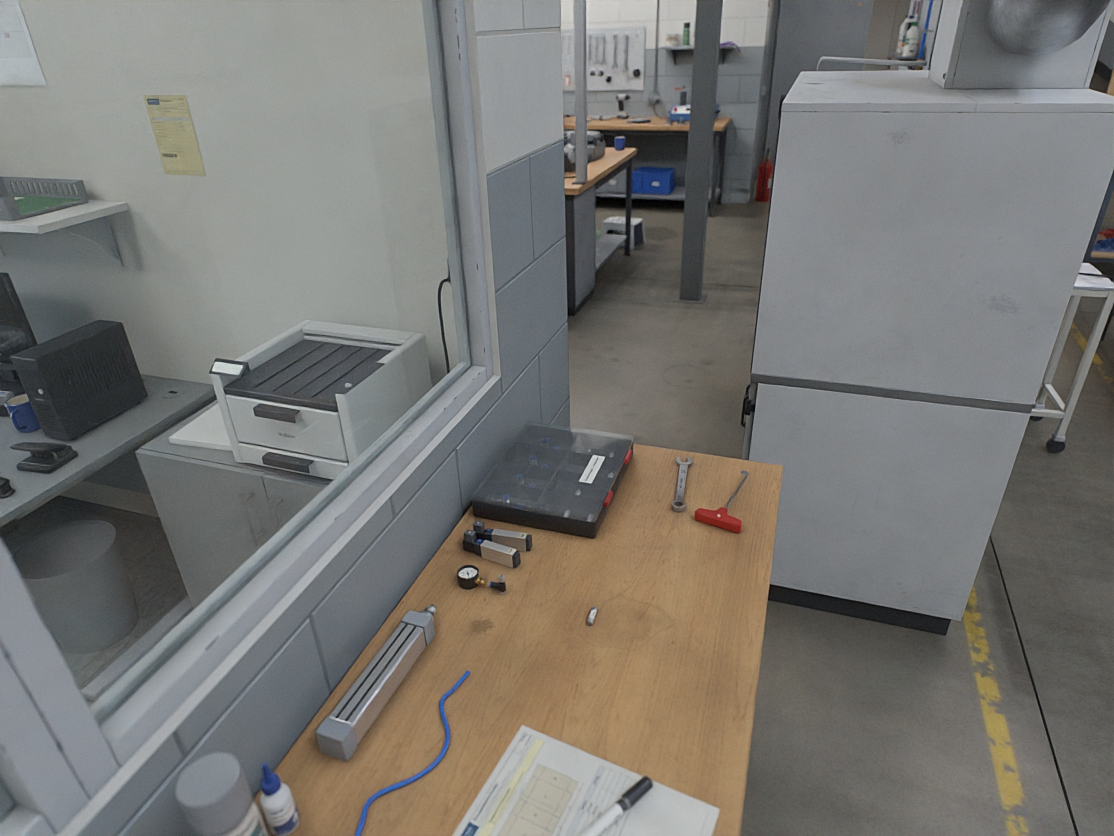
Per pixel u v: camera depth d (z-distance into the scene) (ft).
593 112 25.395
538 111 5.454
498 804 3.116
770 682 7.104
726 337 14.767
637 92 24.609
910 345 6.206
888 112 5.447
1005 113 5.213
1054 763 6.254
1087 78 5.858
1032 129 5.206
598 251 18.573
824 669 7.225
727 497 5.056
